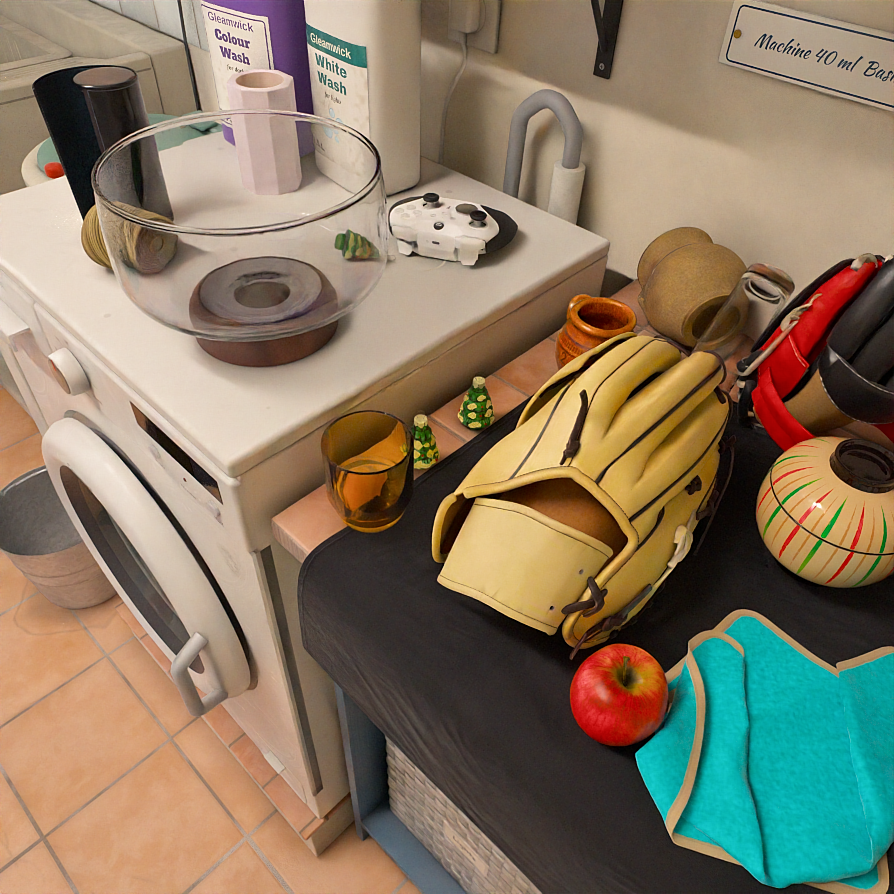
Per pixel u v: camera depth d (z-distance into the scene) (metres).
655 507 0.532
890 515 0.538
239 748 1.289
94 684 1.491
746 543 0.654
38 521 1.639
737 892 0.452
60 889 1.231
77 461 0.872
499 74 0.975
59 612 1.607
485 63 0.982
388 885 1.252
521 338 0.858
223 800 1.340
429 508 0.671
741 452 0.737
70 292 0.777
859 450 0.574
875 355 0.614
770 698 0.543
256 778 1.254
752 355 0.714
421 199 0.863
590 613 0.511
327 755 1.076
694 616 0.598
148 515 0.836
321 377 0.691
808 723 0.531
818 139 0.743
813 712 0.536
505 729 0.525
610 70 0.859
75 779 1.358
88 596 1.583
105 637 1.567
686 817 0.477
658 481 0.531
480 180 1.092
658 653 0.573
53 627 1.580
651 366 0.560
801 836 0.470
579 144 0.901
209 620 0.861
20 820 1.305
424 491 0.686
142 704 1.464
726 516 0.676
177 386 0.675
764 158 0.789
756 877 0.451
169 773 1.371
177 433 0.667
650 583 0.544
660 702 0.489
